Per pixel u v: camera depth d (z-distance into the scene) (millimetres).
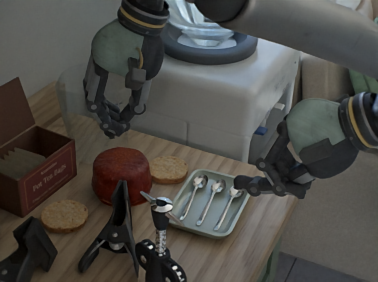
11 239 891
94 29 1265
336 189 1741
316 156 656
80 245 885
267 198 991
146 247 705
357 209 1744
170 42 1211
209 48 1250
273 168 715
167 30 1259
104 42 754
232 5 726
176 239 903
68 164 994
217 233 907
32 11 1067
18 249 803
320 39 765
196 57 1178
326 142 655
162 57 788
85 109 1317
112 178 931
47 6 1102
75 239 895
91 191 991
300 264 2126
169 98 1183
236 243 900
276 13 738
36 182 933
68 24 1176
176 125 1207
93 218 936
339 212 1776
